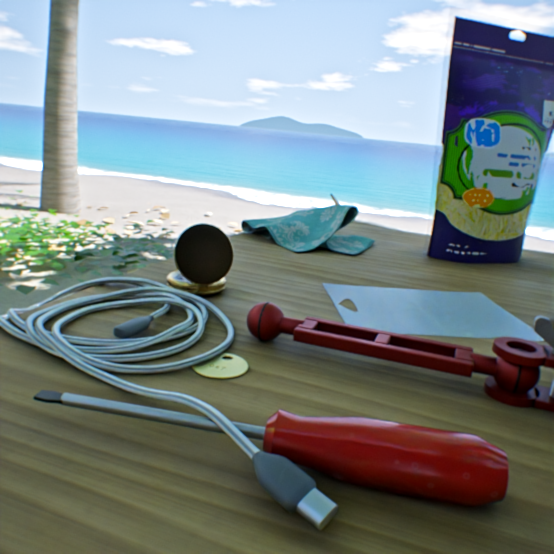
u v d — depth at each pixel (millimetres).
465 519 193
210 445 222
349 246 639
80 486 190
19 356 284
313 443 201
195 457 213
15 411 233
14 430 219
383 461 195
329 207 671
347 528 183
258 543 172
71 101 5499
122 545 166
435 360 291
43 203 5608
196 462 210
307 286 465
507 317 432
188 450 217
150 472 202
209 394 264
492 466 192
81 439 218
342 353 329
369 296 453
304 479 185
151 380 272
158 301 372
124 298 388
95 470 200
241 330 350
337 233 729
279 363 306
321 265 544
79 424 228
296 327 318
